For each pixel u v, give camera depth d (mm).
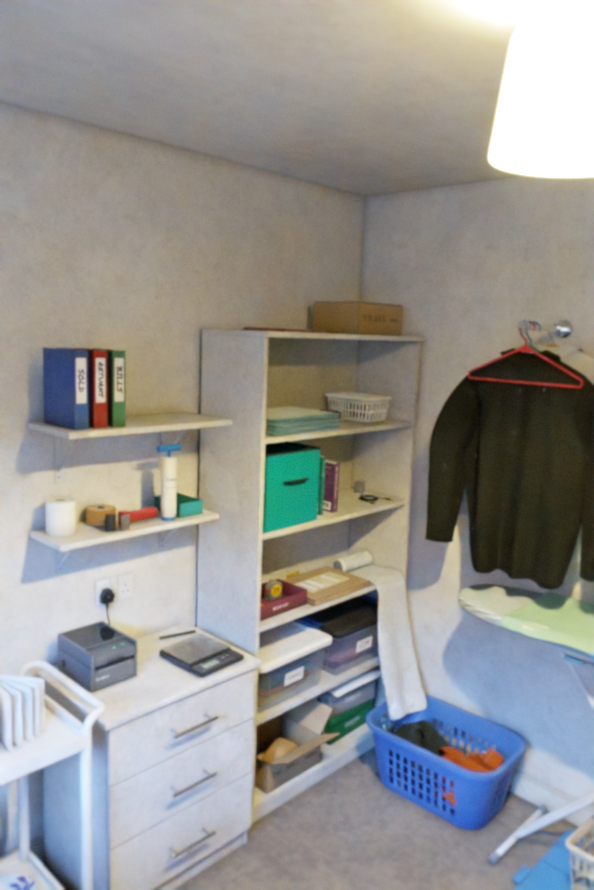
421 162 2480
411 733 2867
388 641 3015
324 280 3013
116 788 2059
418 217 2952
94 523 2281
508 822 2694
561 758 2726
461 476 2644
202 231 2527
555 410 2326
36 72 1731
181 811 2258
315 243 2943
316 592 2818
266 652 2690
